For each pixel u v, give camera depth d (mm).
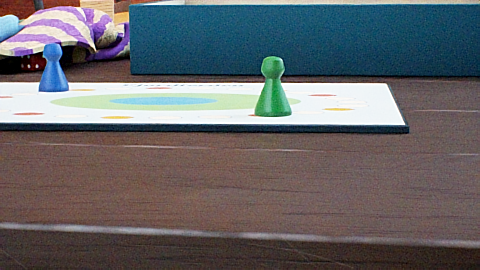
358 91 608
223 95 593
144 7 747
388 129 474
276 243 295
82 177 378
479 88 652
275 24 735
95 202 336
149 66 753
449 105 571
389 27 723
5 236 311
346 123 480
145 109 535
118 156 420
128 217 315
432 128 488
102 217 316
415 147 436
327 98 575
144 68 754
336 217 313
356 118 496
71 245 307
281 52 737
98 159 414
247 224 305
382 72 729
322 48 732
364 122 483
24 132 486
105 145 450
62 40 789
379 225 303
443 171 384
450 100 593
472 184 360
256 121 489
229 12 738
